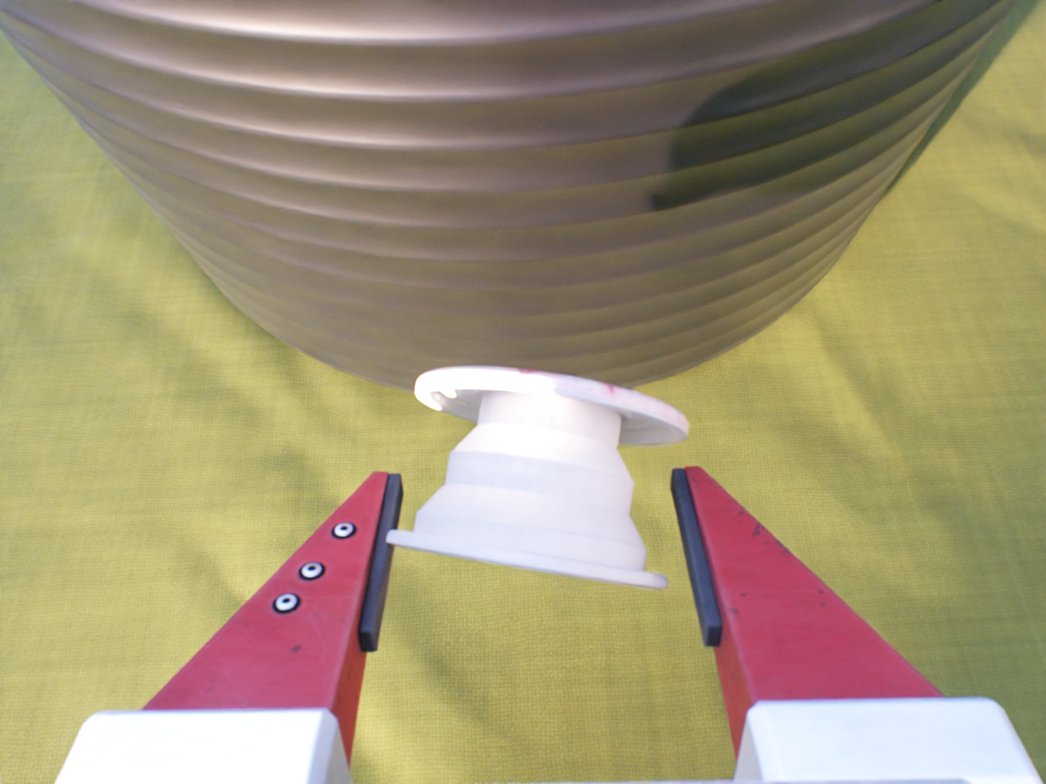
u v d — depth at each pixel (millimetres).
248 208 193
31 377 288
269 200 186
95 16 150
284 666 103
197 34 144
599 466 115
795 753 89
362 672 115
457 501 114
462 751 219
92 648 237
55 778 219
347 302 221
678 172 173
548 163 164
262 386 283
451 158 162
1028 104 347
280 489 262
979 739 90
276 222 194
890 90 180
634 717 223
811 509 253
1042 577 240
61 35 162
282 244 204
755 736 92
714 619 112
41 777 219
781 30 146
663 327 235
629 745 219
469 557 106
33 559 252
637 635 234
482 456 115
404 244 190
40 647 238
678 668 229
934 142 337
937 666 227
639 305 220
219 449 271
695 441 267
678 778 214
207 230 218
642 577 110
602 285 207
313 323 243
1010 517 250
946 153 333
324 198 179
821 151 187
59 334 298
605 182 170
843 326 289
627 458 264
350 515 128
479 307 212
